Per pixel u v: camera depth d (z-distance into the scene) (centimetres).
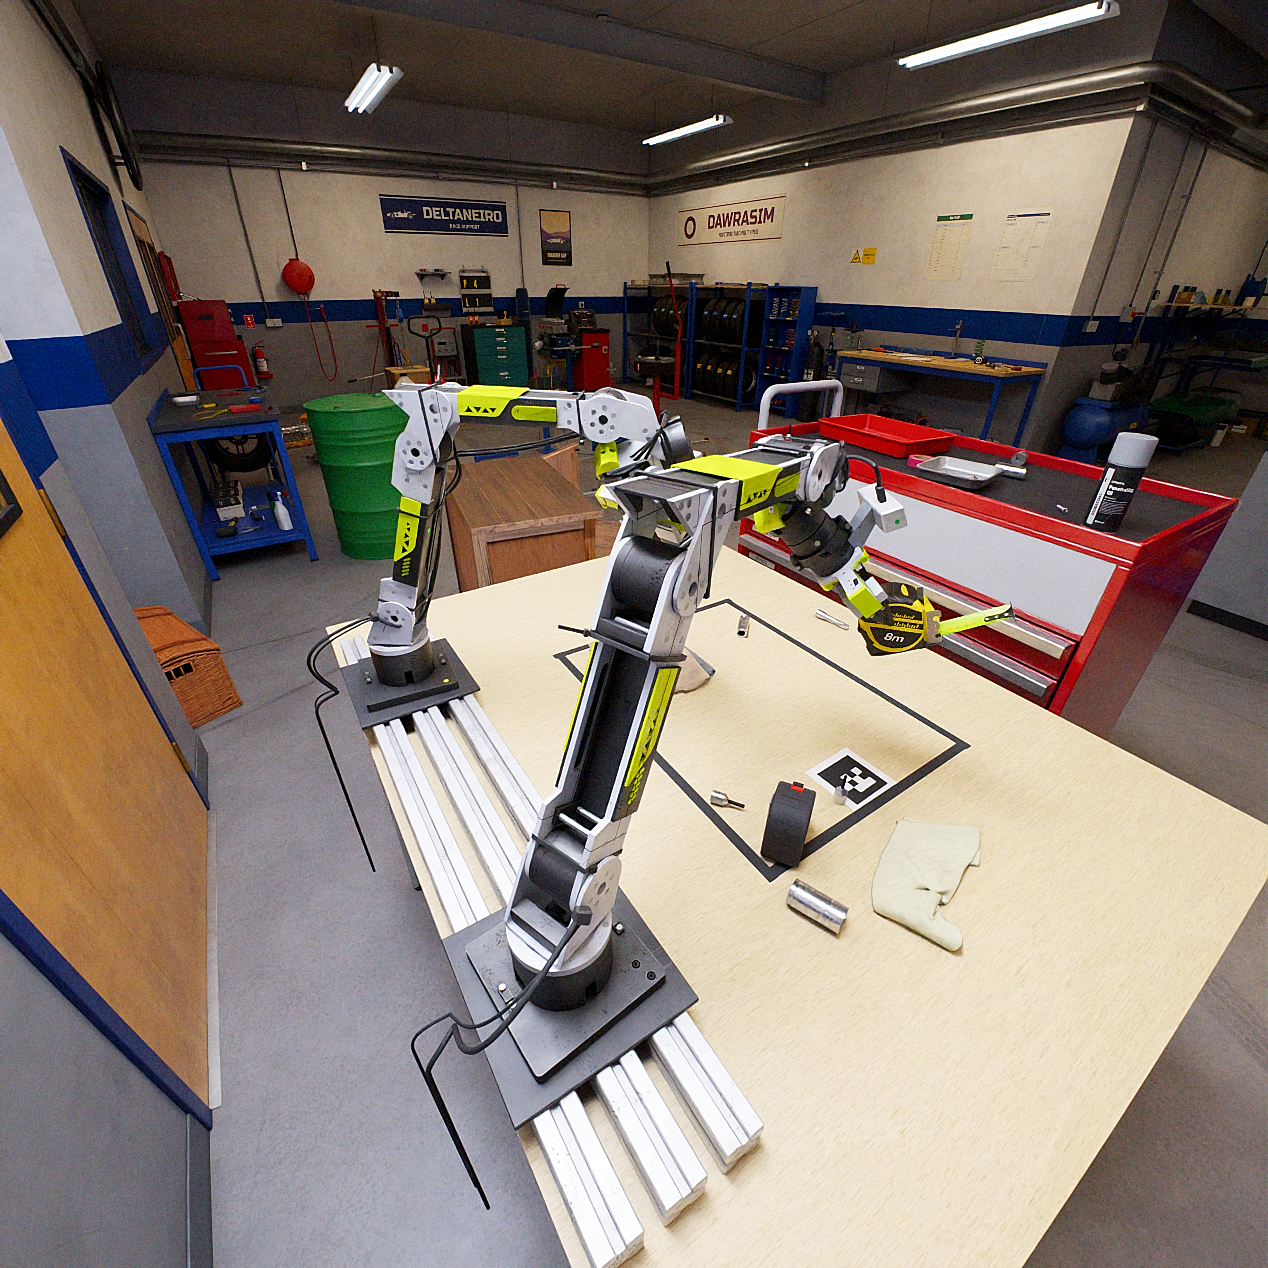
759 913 65.4
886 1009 56.4
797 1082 51.1
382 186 705.0
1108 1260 97.0
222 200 633.8
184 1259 89.6
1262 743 214.7
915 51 424.9
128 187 471.4
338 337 753.3
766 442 59.8
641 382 1009.0
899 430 159.3
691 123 632.0
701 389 827.3
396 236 736.4
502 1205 104.6
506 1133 114.2
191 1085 111.8
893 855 70.2
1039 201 471.0
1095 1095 49.7
